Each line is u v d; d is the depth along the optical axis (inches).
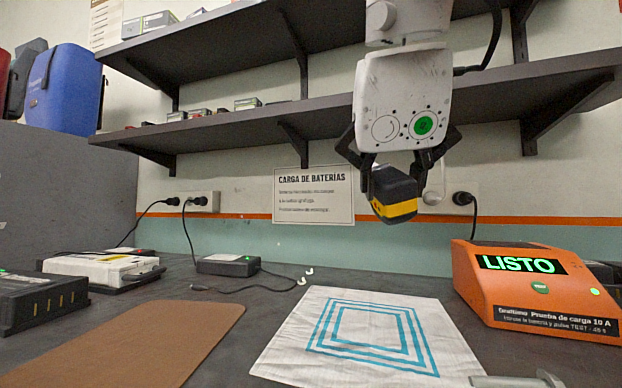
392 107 8.38
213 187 33.56
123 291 19.43
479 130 22.95
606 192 19.49
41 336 13.13
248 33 25.64
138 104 40.59
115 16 44.78
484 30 23.50
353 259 26.06
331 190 27.45
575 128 20.50
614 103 19.77
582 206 19.93
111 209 34.85
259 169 31.17
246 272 22.58
